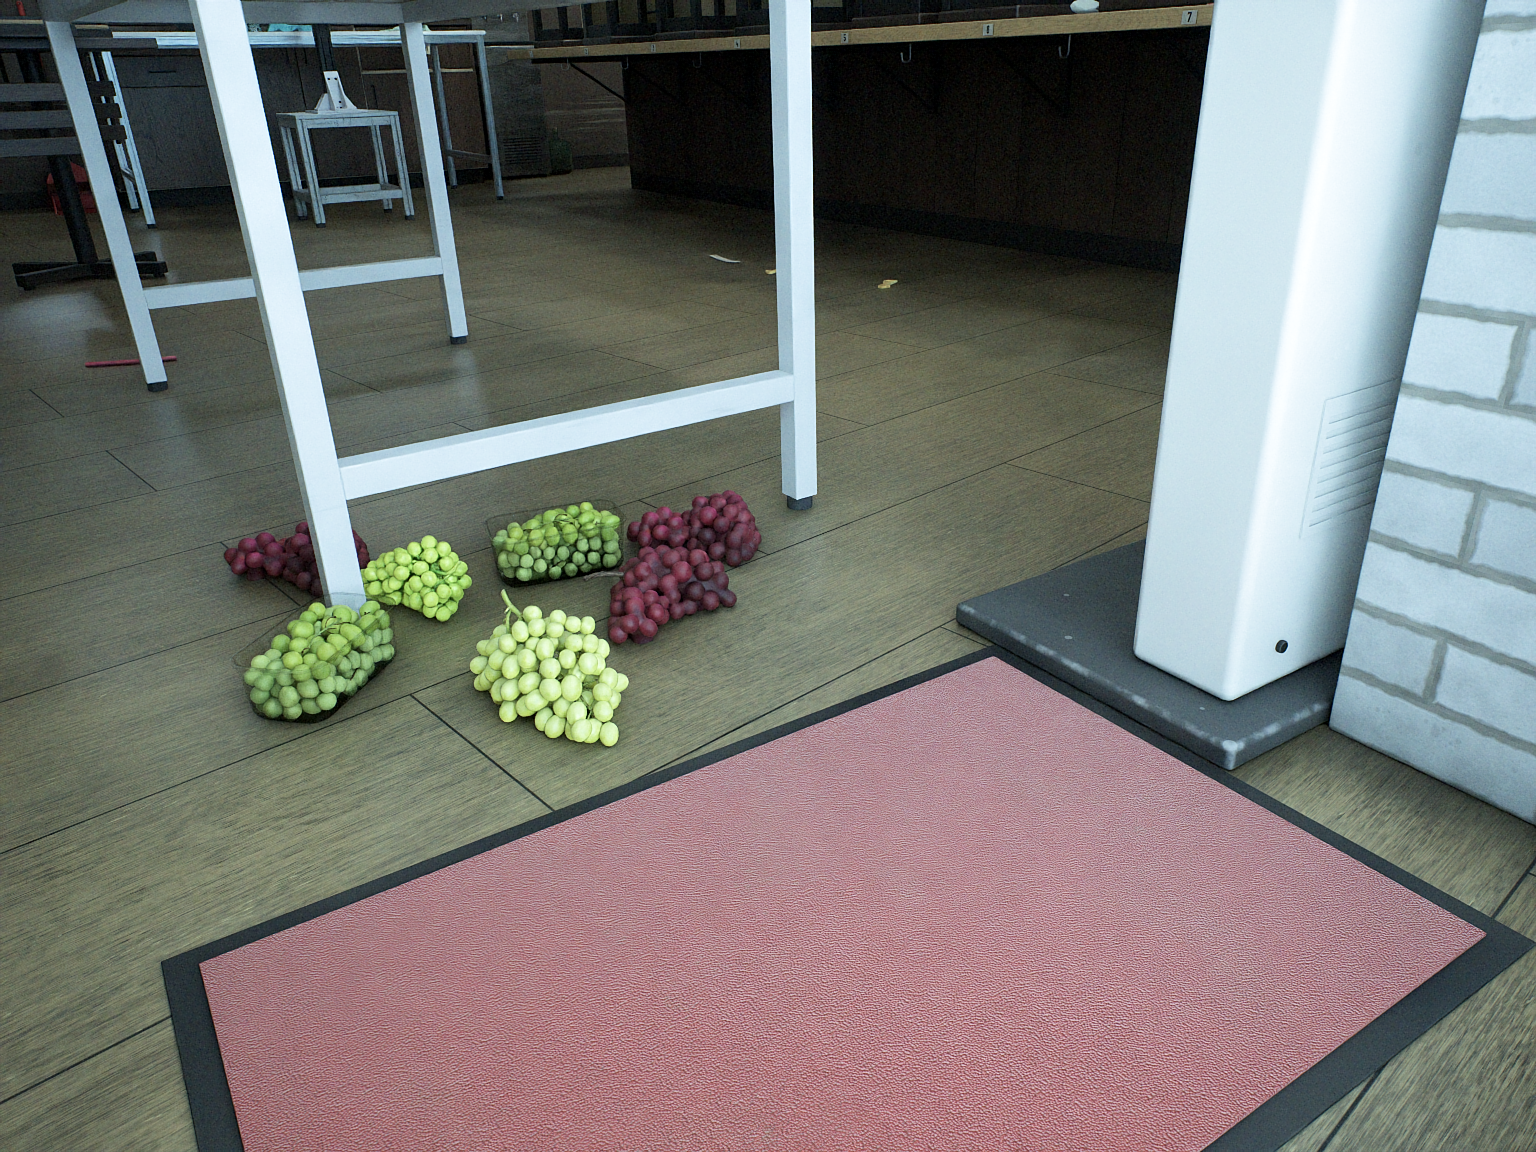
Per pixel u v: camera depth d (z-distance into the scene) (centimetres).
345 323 316.8
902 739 114.8
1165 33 291.7
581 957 88.1
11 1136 75.9
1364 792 105.7
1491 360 93.6
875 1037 80.1
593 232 476.7
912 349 270.4
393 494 187.7
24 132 411.8
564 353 276.9
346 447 212.0
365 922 92.5
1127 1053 78.3
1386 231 100.7
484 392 245.5
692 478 190.8
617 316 316.1
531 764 113.7
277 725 122.0
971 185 413.2
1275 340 99.5
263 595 152.6
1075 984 84.1
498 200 601.2
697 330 296.6
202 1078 79.3
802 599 146.7
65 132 417.9
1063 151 373.8
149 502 187.3
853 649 133.8
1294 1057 77.7
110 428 227.4
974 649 133.0
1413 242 103.6
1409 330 108.4
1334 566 116.1
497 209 563.1
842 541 164.0
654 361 267.0
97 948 91.7
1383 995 82.6
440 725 121.0
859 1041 79.8
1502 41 87.5
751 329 295.9
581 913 92.6
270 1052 80.7
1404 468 102.0
